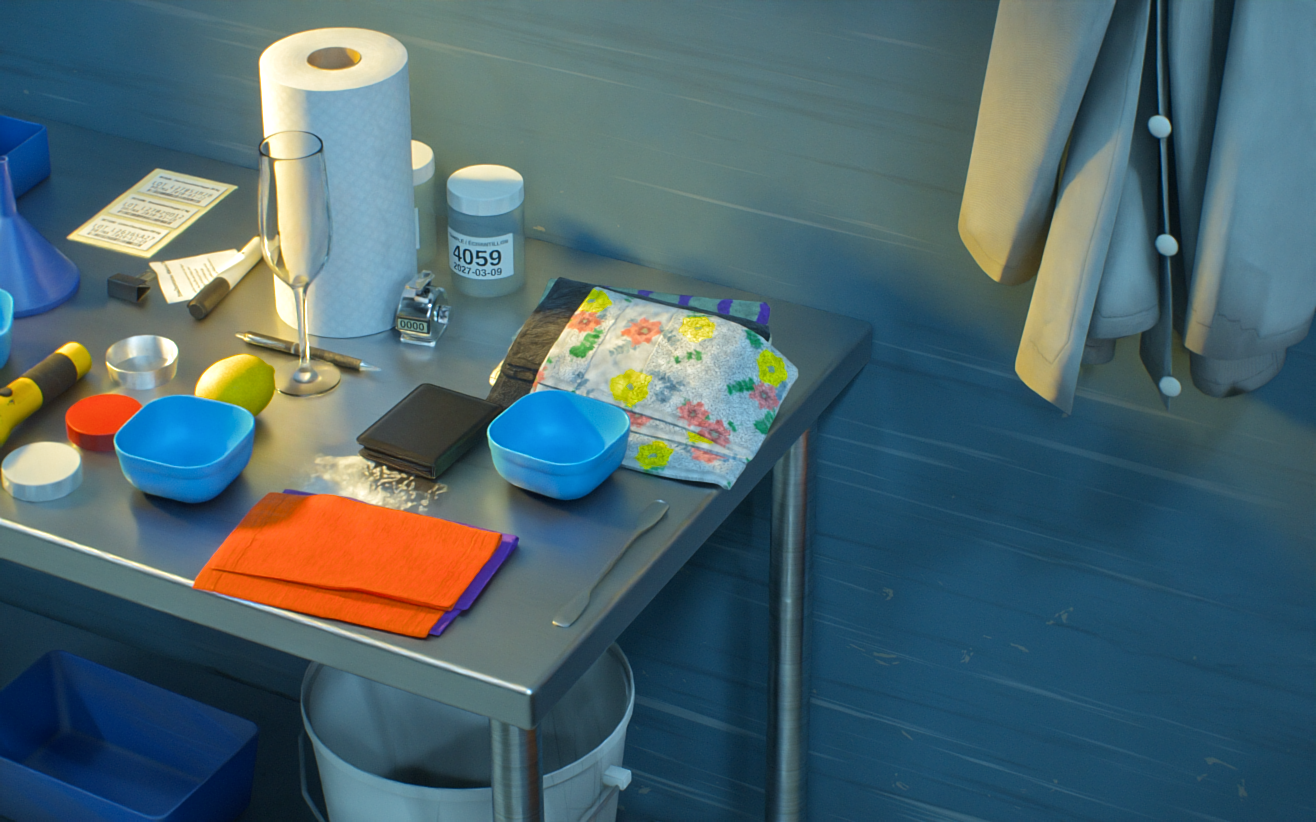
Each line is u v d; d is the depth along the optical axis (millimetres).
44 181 2959
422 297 2674
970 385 2711
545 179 2825
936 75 2585
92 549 2430
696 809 3097
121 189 2943
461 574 2384
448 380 2644
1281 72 2282
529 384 2603
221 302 2759
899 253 2683
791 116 2670
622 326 2599
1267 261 2340
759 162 2708
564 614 2350
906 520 2811
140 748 3096
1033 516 2744
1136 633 2749
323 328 2702
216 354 2682
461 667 2299
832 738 2971
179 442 2544
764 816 3058
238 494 2496
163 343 2671
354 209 2644
